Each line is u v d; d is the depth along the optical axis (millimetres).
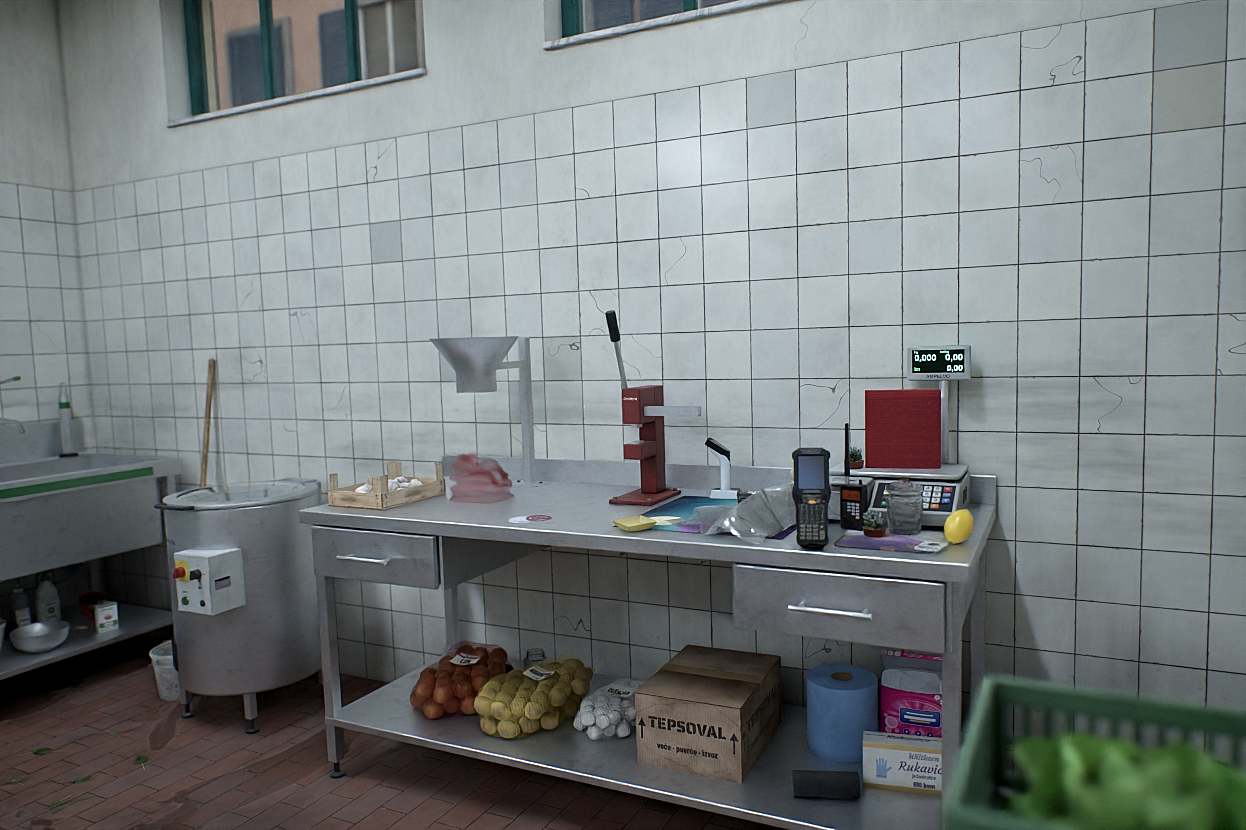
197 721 3195
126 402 4076
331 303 3450
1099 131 2232
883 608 1889
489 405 3159
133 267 3961
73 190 4109
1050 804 811
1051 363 2332
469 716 2702
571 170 2918
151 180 3851
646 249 2824
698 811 2483
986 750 952
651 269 2823
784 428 2677
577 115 2889
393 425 3368
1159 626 2278
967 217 2389
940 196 2415
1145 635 2295
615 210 2860
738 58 2636
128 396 4065
